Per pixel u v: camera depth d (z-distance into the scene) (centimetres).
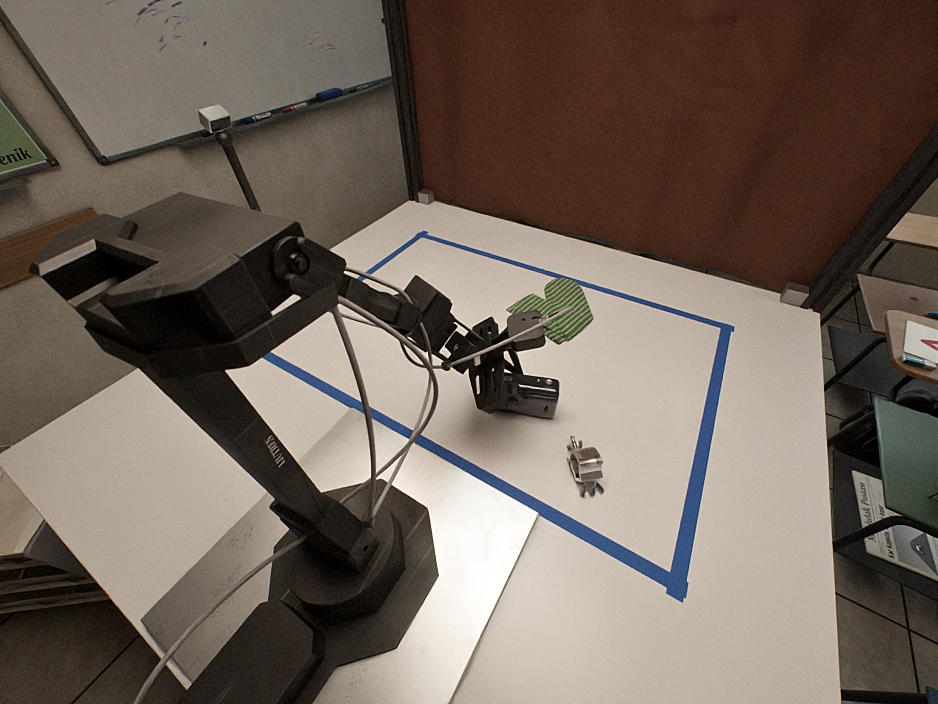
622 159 90.4
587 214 102.9
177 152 142.3
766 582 47.7
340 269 21.9
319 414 66.3
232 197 165.0
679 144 82.4
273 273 18.5
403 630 42.5
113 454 61.2
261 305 18.0
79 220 125.1
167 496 56.3
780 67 67.0
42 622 115.8
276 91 163.2
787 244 82.9
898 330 102.2
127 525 53.4
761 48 67.0
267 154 171.2
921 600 117.6
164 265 15.6
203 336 18.2
